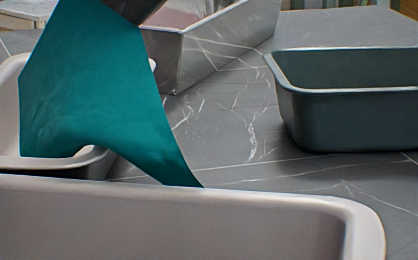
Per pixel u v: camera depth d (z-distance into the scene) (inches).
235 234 27.55
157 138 29.72
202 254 27.80
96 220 28.08
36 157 32.67
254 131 39.58
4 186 28.33
